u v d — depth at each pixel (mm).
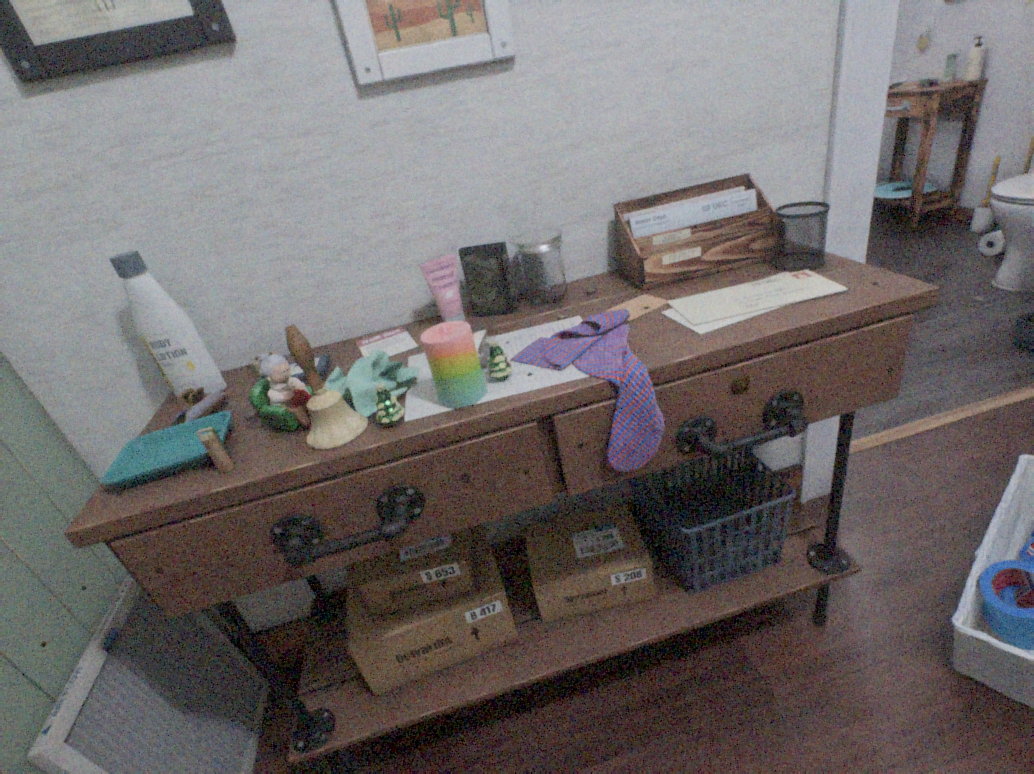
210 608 1257
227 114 832
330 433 695
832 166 1076
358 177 912
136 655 983
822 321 751
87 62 753
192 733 1057
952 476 1513
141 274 822
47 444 951
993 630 1098
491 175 958
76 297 900
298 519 697
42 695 808
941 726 1003
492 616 1036
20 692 776
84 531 648
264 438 751
